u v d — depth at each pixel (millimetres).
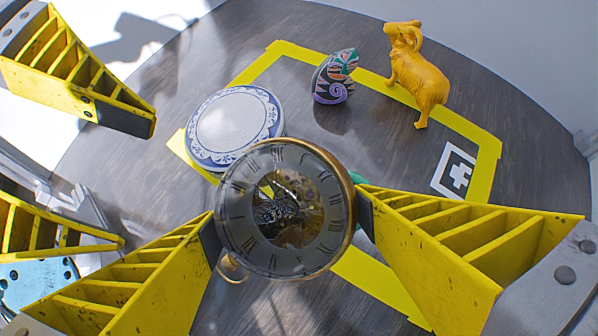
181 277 55
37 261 87
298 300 241
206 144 293
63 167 392
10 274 59
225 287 256
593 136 207
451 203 56
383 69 388
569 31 153
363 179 286
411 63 285
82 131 434
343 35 448
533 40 239
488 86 351
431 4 356
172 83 443
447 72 374
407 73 295
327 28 466
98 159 379
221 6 600
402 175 295
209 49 482
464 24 339
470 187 272
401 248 54
